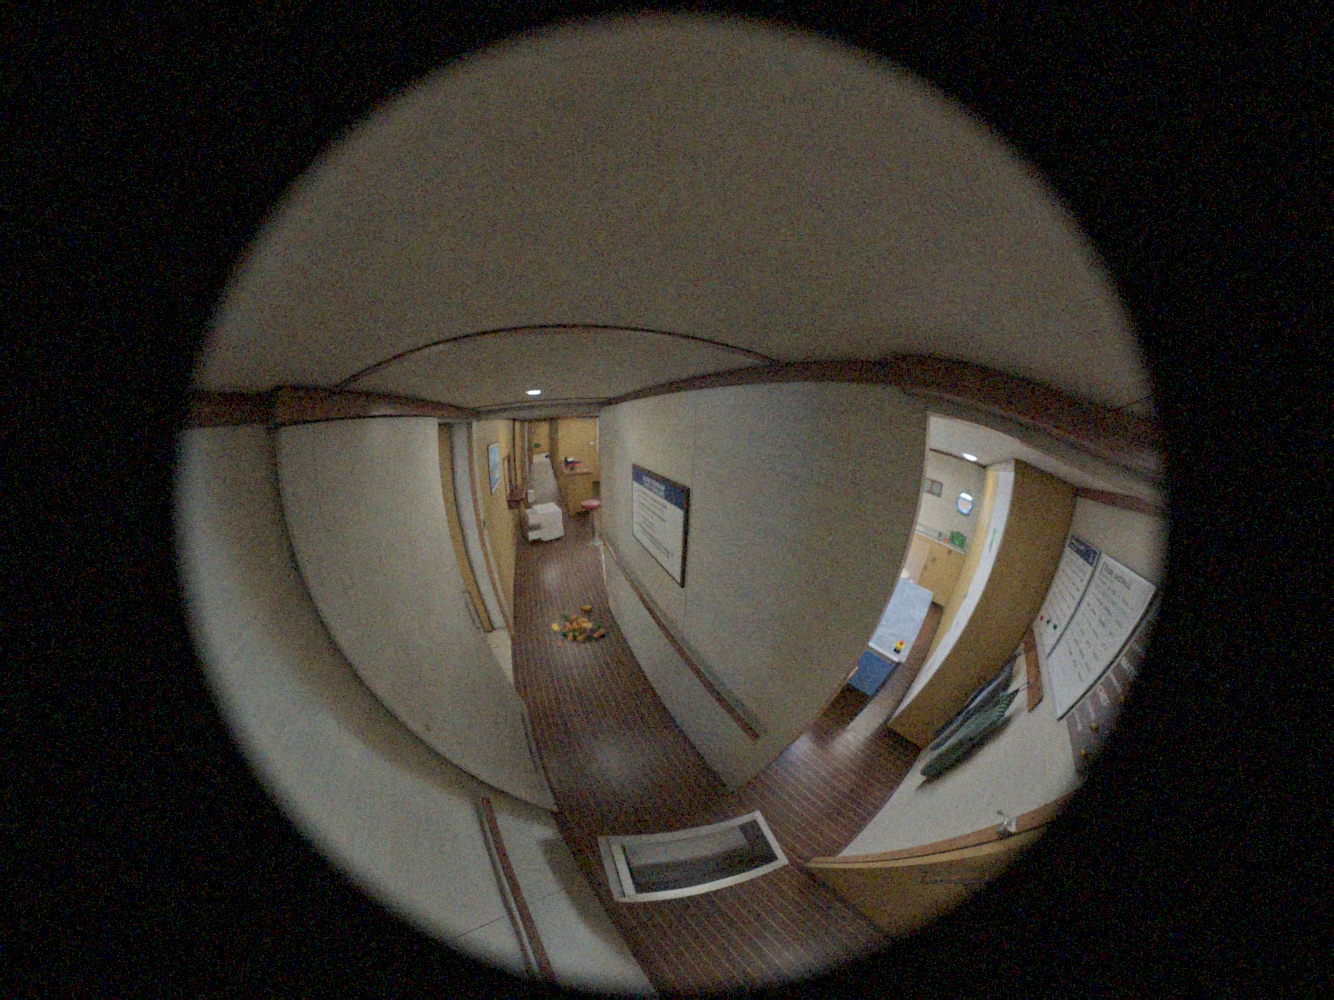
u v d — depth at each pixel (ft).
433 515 2.583
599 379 3.015
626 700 5.410
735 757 2.648
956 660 1.964
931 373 0.679
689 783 3.059
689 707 3.945
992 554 1.855
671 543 3.780
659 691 5.347
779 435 1.959
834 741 3.406
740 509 2.489
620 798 2.555
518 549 12.791
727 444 2.551
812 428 1.668
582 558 12.551
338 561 0.547
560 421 22.165
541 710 4.582
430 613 1.919
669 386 3.400
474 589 6.398
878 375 1.095
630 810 2.256
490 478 7.369
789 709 1.880
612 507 6.659
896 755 1.985
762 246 0.418
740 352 1.574
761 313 0.913
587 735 4.169
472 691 2.177
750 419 2.221
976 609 1.873
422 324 0.514
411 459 1.934
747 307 0.874
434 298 0.394
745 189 0.197
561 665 6.269
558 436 22.467
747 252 0.465
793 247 0.382
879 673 4.438
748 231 0.360
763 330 1.128
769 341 1.293
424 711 0.906
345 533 0.682
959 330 0.303
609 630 8.022
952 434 2.380
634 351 1.750
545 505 14.696
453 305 0.511
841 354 1.195
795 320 0.906
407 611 1.415
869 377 1.157
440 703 1.254
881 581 1.250
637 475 4.712
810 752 3.334
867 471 1.326
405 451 1.766
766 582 2.239
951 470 7.047
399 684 0.780
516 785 1.463
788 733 1.826
